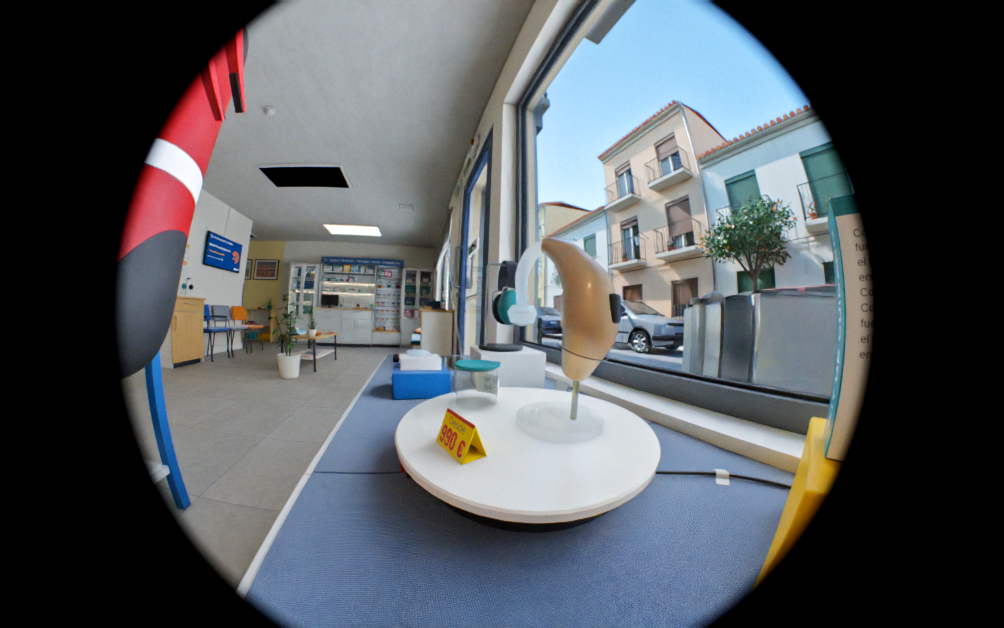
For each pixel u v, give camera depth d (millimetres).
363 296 5671
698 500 167
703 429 288
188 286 2142
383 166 2573
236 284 3315
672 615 69
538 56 924
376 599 90
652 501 183
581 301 237
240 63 79
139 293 83
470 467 188
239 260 3261
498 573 122
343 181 2747
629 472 170
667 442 297
